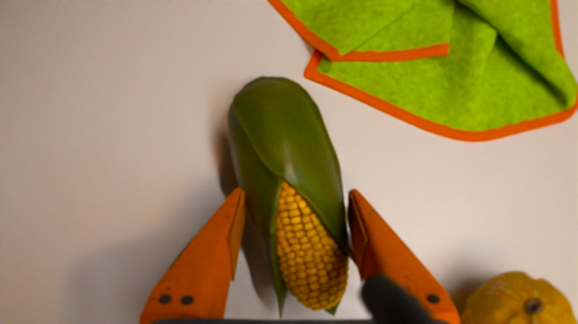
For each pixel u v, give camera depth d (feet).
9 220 0.839
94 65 0.926
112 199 0.843
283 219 0.636
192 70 0.910
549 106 0.849
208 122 0.877
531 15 0.906
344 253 0.654
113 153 0.868
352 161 0.843
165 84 0.904
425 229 0.802
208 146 0.863
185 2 0.958
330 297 0.641
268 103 0.676
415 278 0.440
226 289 0.511
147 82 0.907
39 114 0.901
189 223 0.824
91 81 0.916
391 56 0.883
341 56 0.888
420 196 0.819
